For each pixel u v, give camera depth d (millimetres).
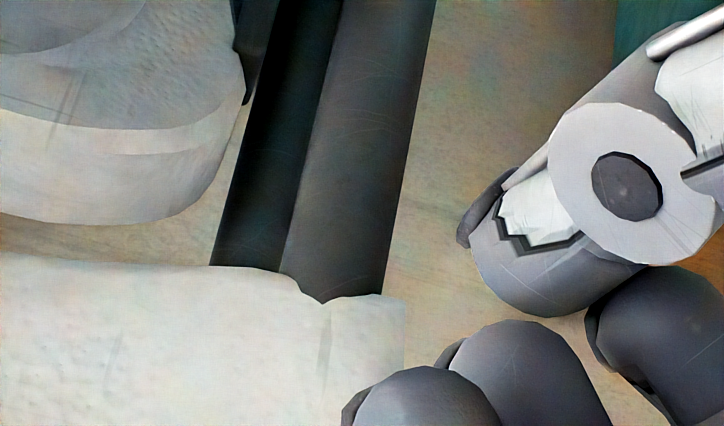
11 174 410
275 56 494
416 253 625
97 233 585
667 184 123
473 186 652
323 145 313
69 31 447
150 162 417
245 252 448
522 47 700
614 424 613
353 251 296
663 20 628
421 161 650
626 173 124
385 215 306
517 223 143
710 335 142
